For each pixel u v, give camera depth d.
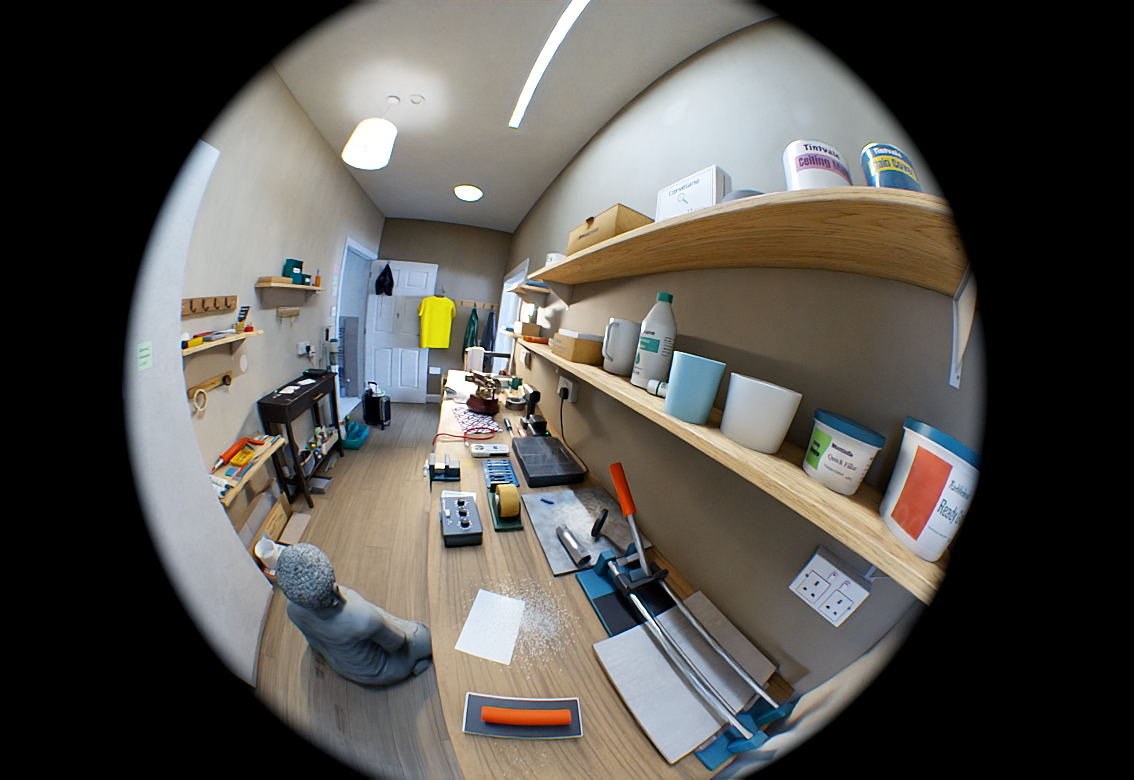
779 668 0.151
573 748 0.104
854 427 0.149
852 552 0.156
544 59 0.475
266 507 0.743
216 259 0.323
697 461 0.530
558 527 0.601
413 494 1.670
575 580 0.479
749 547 0.357
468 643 0.286
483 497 0.717
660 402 0.456
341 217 1.479
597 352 0.784
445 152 1.299
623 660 0.266
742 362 0.440
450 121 0.944
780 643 0.190
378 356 2.979
